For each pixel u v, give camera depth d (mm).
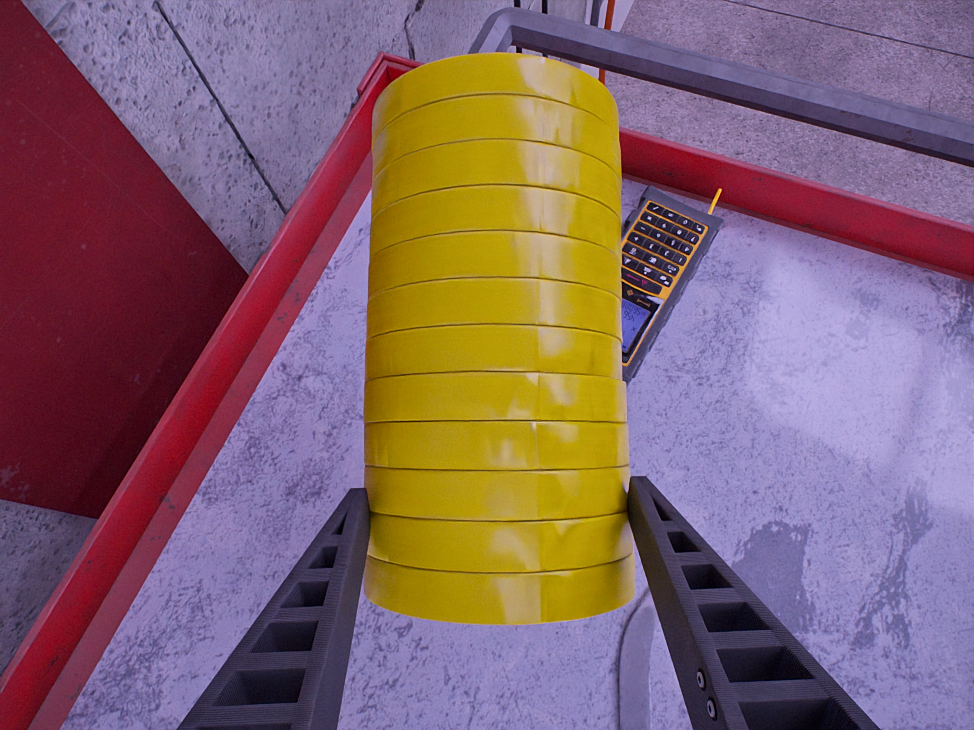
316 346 338
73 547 414
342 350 336
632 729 262
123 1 311
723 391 315
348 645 131
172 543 304
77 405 365
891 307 326
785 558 285
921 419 304
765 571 283
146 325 394
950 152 346
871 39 1549
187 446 316
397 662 279
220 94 395
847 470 297
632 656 271
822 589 279
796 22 1584
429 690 274
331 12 471
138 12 321
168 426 296
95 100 308
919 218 310
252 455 318
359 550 146
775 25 1585
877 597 277
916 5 1580
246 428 323
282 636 123
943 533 285
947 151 346
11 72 267
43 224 305
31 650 263
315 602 133
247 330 329
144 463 289
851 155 1430
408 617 285
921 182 1393
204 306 440
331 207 365
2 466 332
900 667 266
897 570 280
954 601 274
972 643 268
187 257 407
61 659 283
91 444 386
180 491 314
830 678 106
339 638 123
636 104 1520
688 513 294
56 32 286
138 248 366
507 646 279
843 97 352
